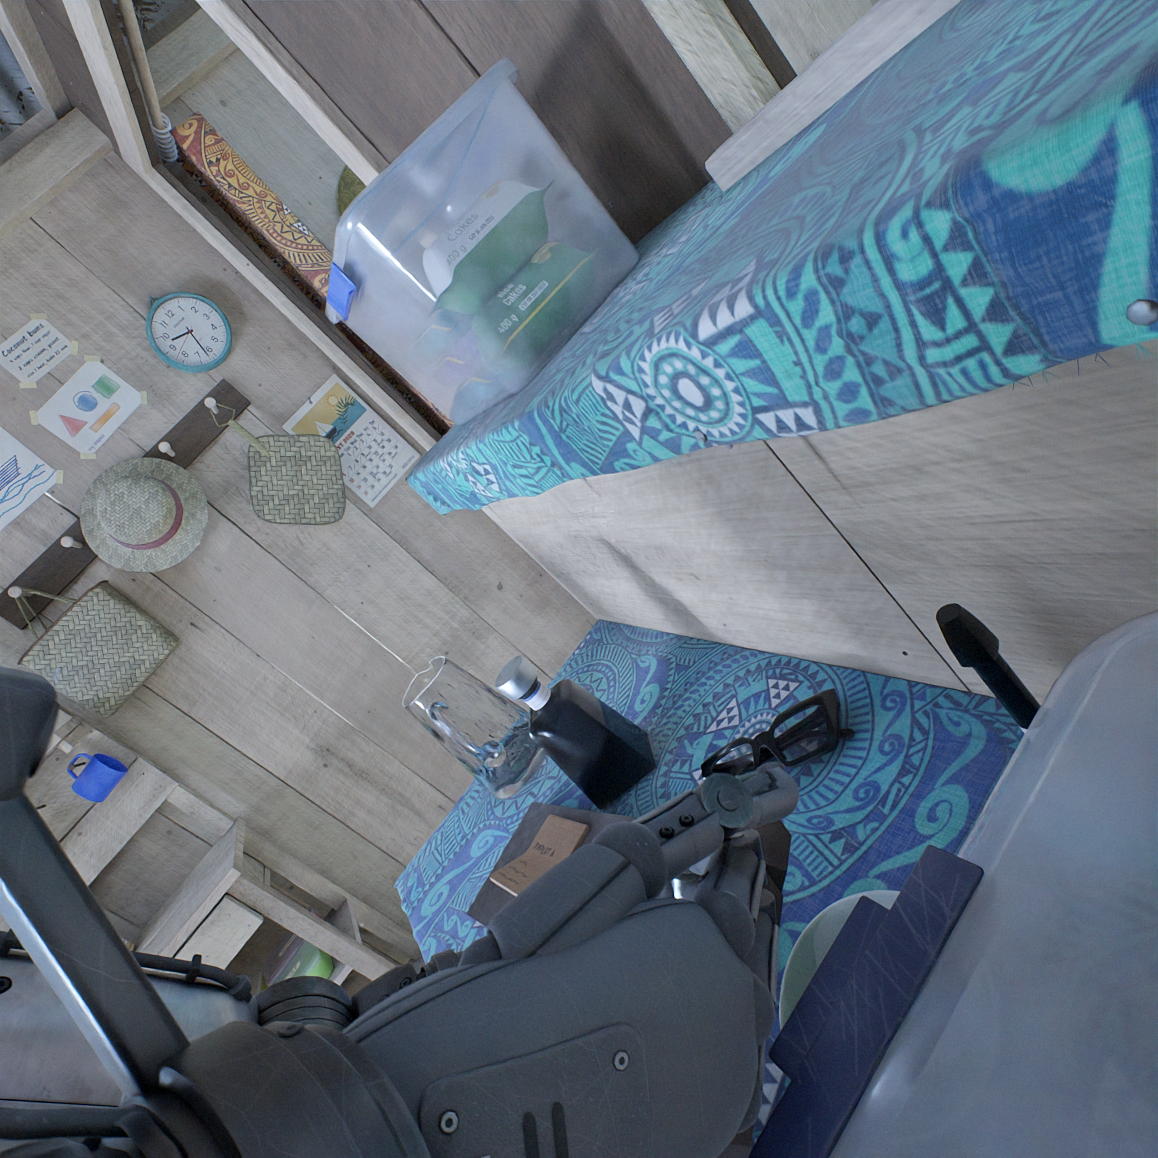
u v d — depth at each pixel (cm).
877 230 21.8
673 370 34.5
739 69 56.7
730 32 55.8
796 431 31.8
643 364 35.8
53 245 182.1
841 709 59.3
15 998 29.6
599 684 94.4
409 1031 11.7
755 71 56.9
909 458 35.9
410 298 218.8
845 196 26.1
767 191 40.1
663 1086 12.6
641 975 13.0
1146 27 16.5
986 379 23.0
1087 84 16.7
